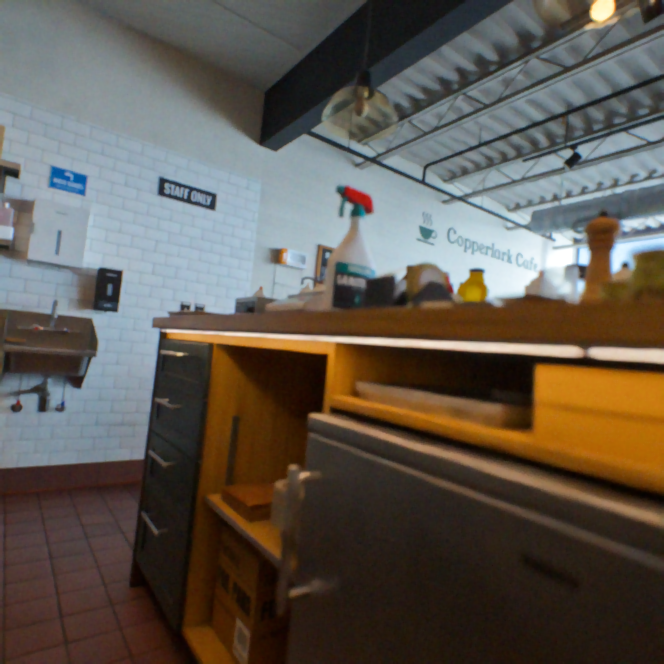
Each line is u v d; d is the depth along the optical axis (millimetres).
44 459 2718
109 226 2911
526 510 496
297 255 3666
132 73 2984
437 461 594
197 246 3252
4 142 2587
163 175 3107
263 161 3558
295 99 3124
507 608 497
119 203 2944
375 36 2451
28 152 2654
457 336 590
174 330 1621
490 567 518
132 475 3011
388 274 779
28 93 2652
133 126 2991
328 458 785
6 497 2569
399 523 636
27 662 1334
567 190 4887
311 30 2834
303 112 3012
